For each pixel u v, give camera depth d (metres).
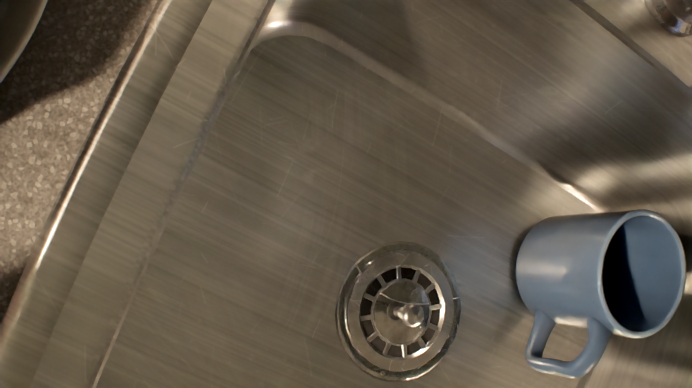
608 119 0.428
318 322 0.452
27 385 0.231
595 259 0.429
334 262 0.459
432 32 0.417
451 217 0.495
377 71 0.478
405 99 0.486
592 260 0.432
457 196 0.497
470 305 0.497
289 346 0.444
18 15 0.226
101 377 0.397
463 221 0.498
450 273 0.490
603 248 0.428
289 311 0.445
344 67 0.470
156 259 0.415
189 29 0.262
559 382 0.524
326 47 0.466
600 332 0.436
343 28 0.452
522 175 0.520
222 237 0.432
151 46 0.255
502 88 0.446
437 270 0.484
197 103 0.263
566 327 0.529
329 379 0.453
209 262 0.428
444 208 0.493
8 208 0.235
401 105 0.485
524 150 0.515
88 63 0.250
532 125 0.476
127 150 0.251
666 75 0.363
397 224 0.478
